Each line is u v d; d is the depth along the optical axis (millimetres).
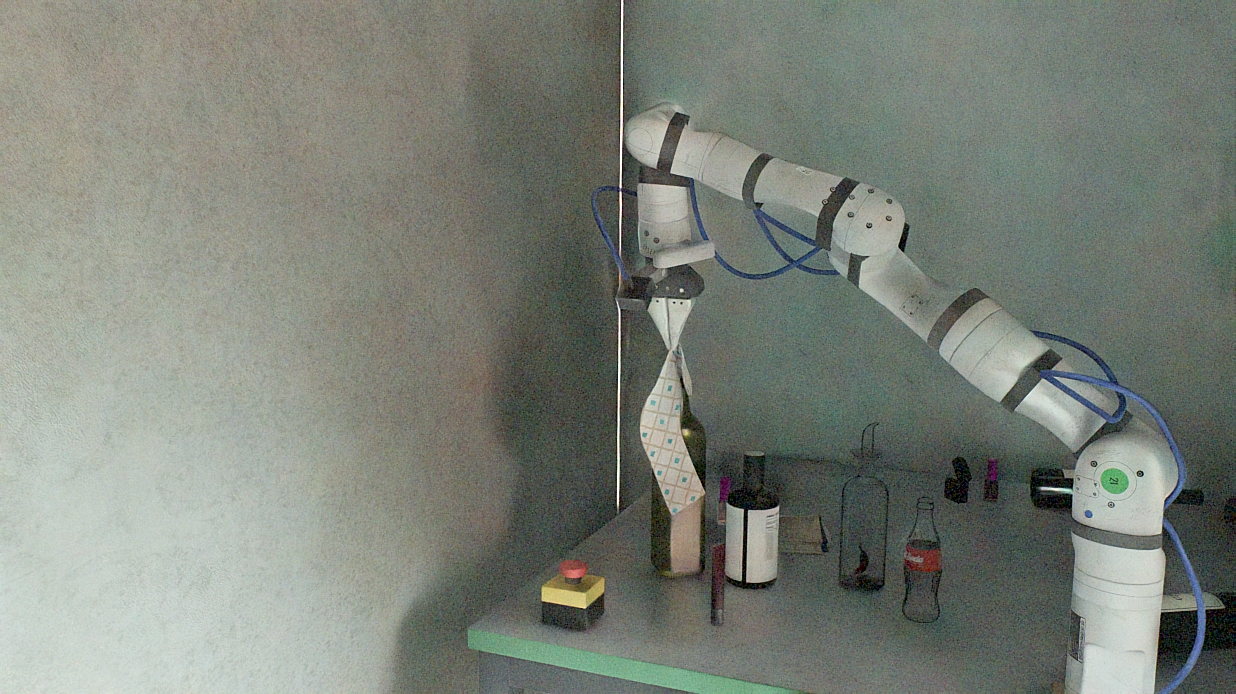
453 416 1787
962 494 2062
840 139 2330
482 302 1864
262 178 1286
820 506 2040
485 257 1865
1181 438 2183
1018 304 2253
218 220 1218
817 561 1742
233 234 1243
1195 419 2170
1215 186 2099
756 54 2365
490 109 1850
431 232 1681
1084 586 1192
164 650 1176
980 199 2250
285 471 1362
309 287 1388
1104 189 2167
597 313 2416
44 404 1007
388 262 1566
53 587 1029
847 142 2326
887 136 2295
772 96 2366
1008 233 2240
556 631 1462
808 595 1597
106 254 1066
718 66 2398
